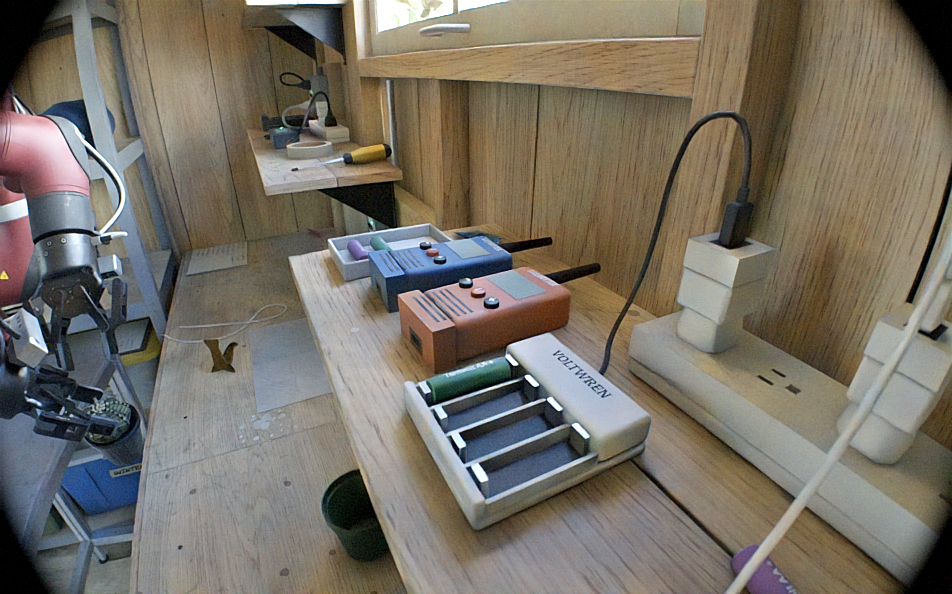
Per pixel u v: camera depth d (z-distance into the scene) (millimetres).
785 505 196
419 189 931
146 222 1508
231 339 1053
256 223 1694
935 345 145
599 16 378
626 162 412
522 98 536
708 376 232
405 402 264
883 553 158
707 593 162
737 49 247
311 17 995
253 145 1159
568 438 225
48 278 516
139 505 631
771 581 151
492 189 652
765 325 322
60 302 513
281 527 616
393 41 842
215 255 1510
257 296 1251
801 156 271
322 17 1005
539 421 235
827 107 249
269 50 1479
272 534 605
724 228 229
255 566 560
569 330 335
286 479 693
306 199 1743
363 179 821
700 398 240
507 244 431
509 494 188
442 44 660
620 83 336
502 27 513
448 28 572
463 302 307
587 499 204
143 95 1342
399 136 973
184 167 1495
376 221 964
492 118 609
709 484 209
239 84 1467
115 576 1335
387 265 362
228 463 717
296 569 561
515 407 245
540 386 244
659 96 361
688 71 281
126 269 1380
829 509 181
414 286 357
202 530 603
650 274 416
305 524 622
